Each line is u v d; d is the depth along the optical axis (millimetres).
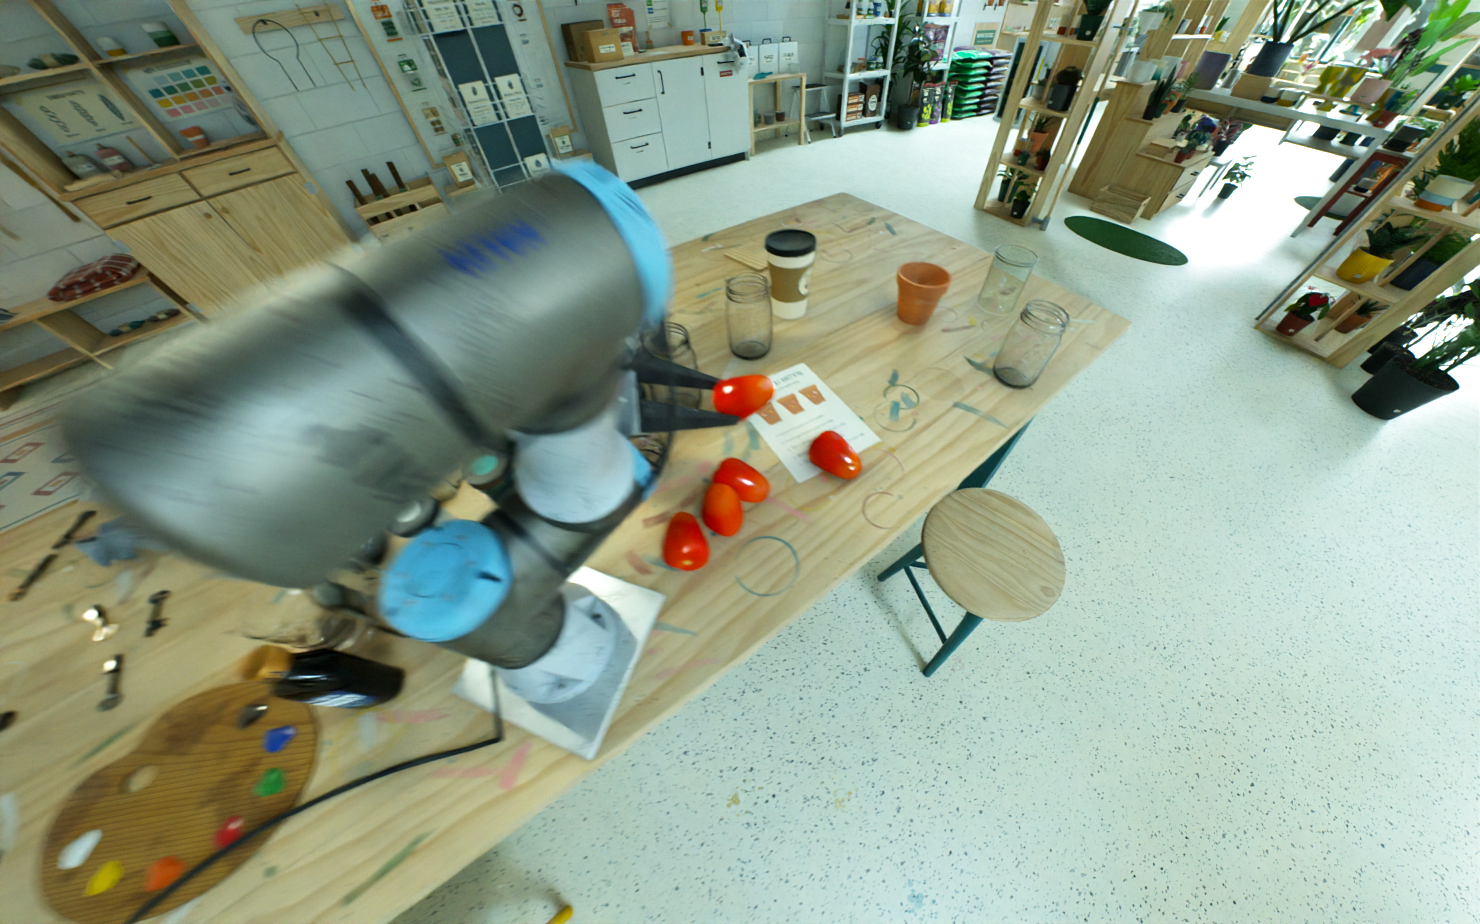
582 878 837
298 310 91
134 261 2066
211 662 424
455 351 110
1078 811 877
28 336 1999
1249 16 3685
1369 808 823
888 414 639
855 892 815
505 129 1447
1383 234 1536
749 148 3674
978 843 856
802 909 801
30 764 354
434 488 125
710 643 442
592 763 373
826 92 4283
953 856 844
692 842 879
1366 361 1810
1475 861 742
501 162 1508
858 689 1074
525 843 874
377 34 2183
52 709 388
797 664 1120
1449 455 1470
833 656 1129
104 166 1849
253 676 291
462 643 271
